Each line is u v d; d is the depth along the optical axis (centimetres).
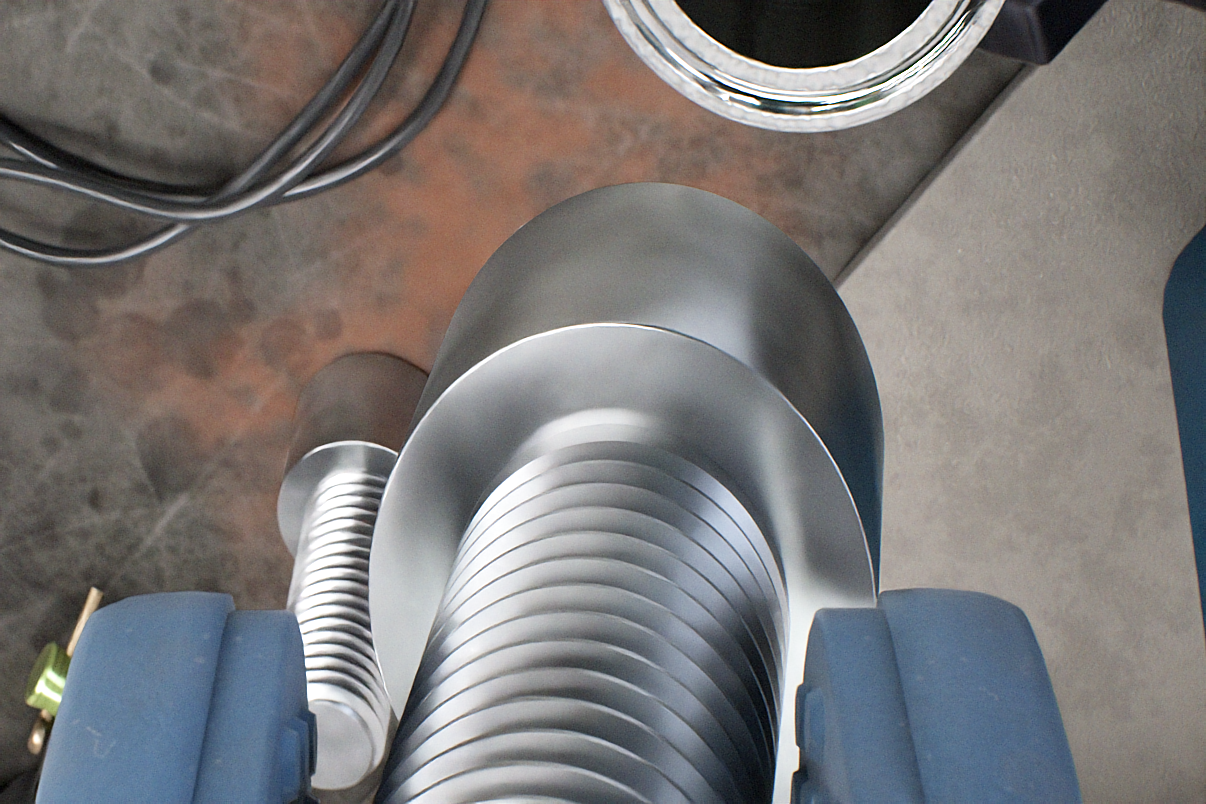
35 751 47.7
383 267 42.8
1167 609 43.1
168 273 43.8
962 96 38.7
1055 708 11.2
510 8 39.5
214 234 43.1
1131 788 45.6
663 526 12.9
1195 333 37.6
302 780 12.1
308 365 44.3
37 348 45.3
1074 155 38.5
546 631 12.1
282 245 43.0
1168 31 36.9
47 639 49.4
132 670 11.7
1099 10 37.0
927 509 42.9
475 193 41.6
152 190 42.5
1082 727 45.0
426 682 12.4
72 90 42.0
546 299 14.2
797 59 27.6
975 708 11.0
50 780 11.3
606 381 13.8
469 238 42.1
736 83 27.9
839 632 11.7
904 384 41.6
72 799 11.1
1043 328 40.4
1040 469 42.0
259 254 43.2
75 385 45.6
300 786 12.1
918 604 11.7
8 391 46.0
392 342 43.7
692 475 13.6
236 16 40.6
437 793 11.2
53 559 48.1
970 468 42.3
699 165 40.4
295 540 43.8
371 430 42.5
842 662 11.5
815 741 11.6
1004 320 40.5
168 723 11.3
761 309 14.2
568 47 39.7
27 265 44.3
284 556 47.0
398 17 38.9
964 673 11.2
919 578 43.8
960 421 41.8
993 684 11.1
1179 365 37.6
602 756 11.2
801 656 14.0
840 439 13.9
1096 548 42.7
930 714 11.0
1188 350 37.6
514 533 13.1
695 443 13.7
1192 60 37.1
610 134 40.5
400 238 42.4
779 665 13.4
